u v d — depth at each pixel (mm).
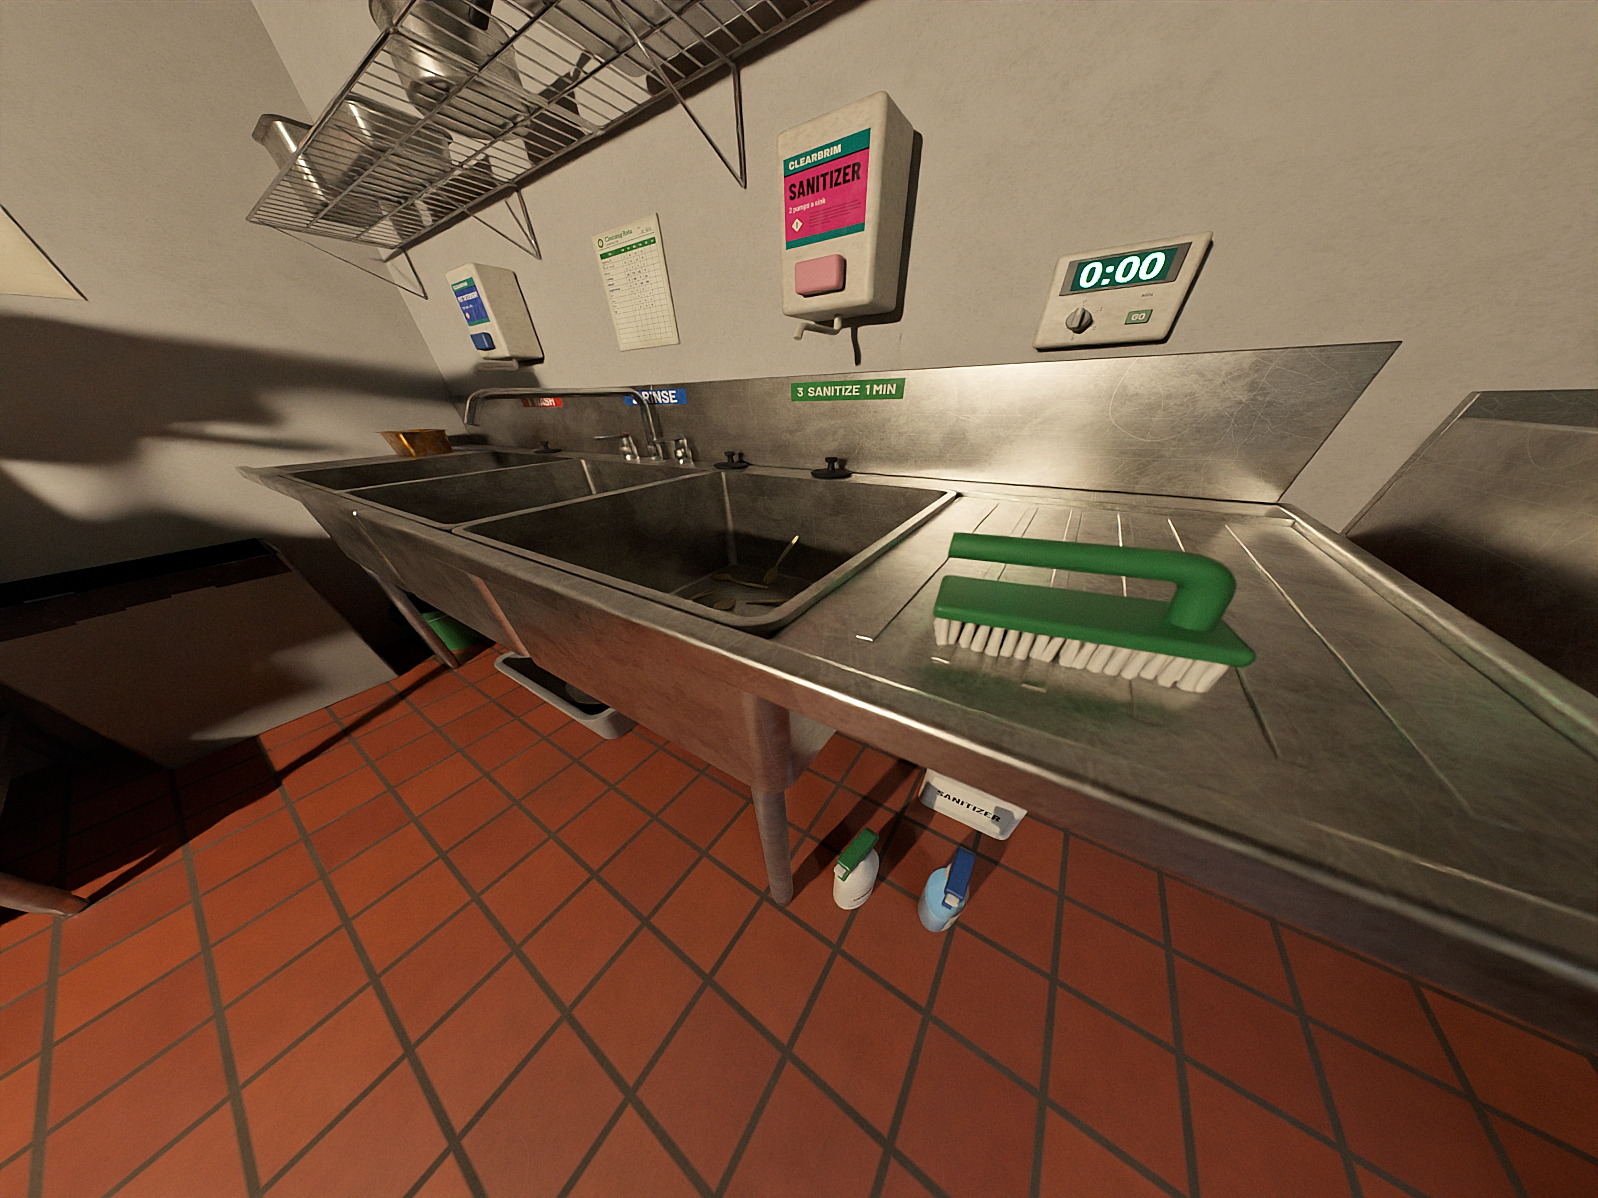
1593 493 281
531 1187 489
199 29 942
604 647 442
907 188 540
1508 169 344
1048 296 512
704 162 659
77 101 866
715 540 936
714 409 895
